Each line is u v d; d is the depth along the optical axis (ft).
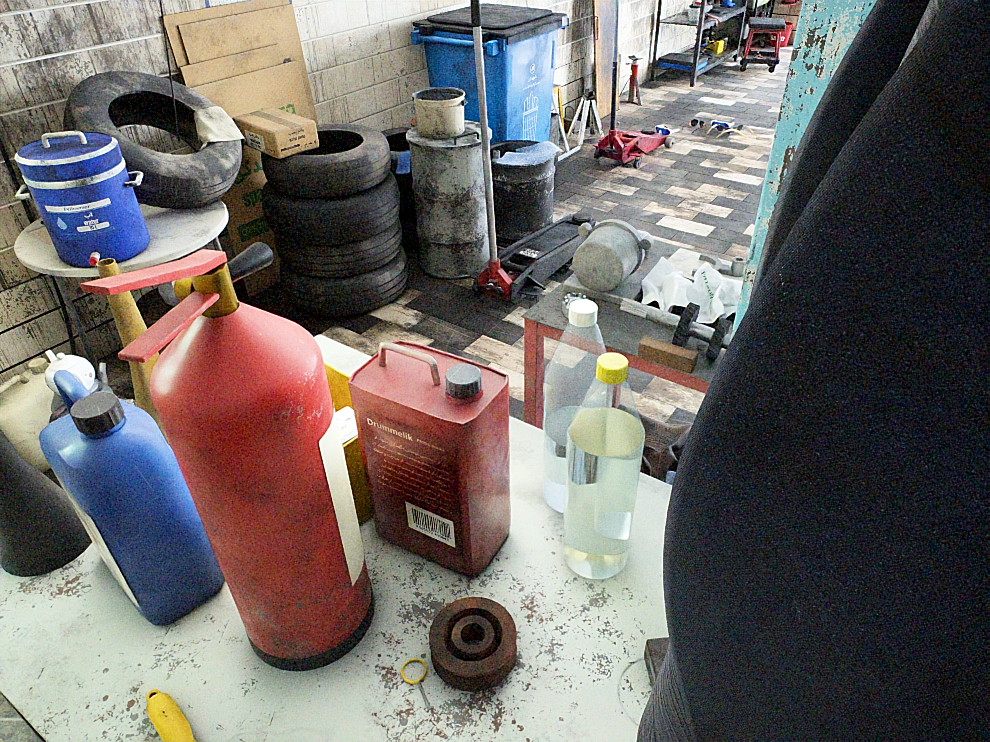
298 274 10.158
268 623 2.424
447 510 2.698
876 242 0.539
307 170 9.068
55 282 8.629
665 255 5.051
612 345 4.126
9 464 2.789
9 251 8.150
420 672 2.582
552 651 2.644
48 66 7.864
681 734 1.353
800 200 1.097
